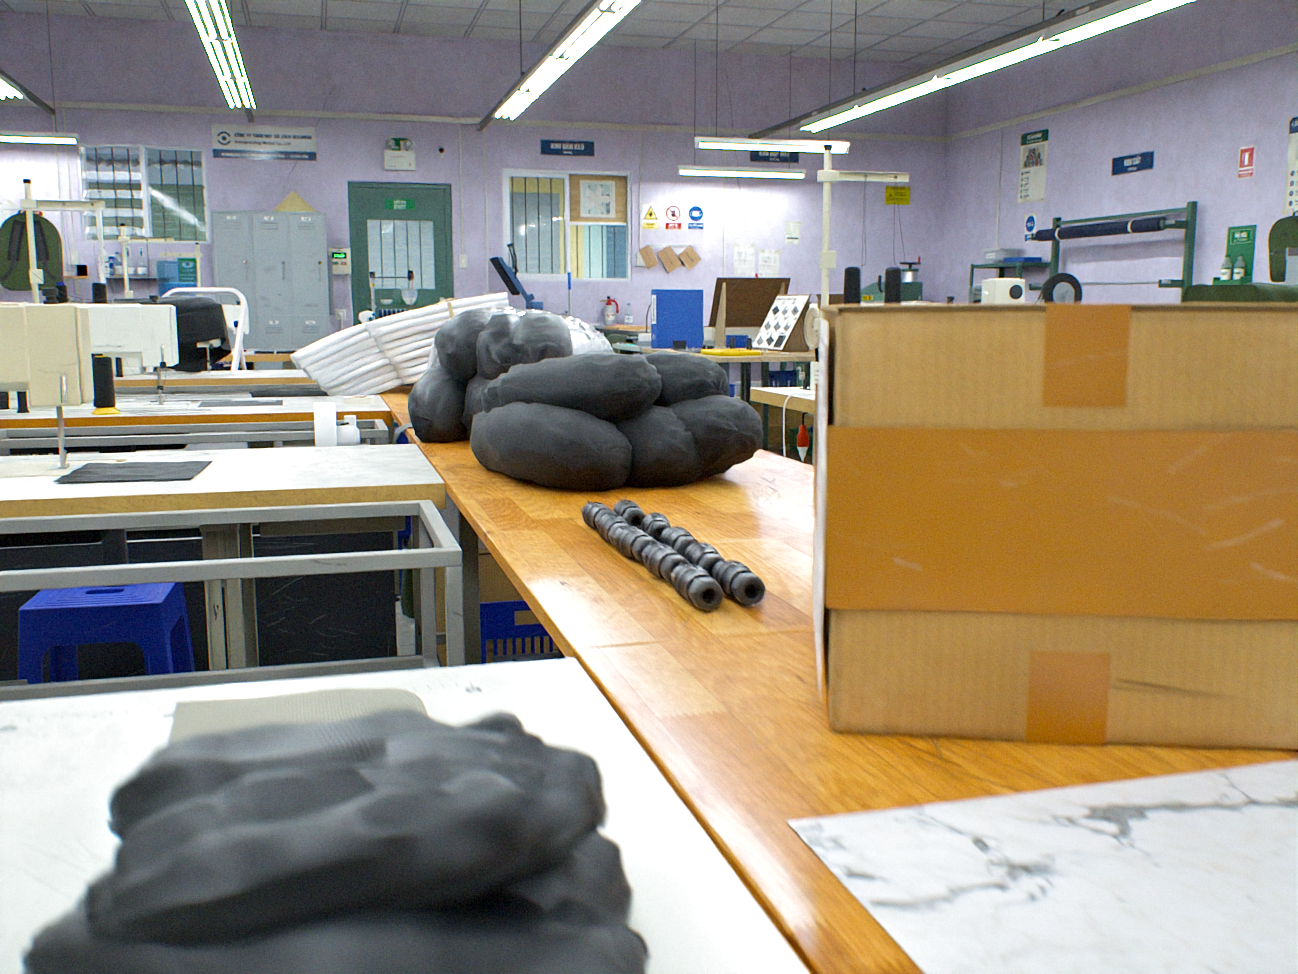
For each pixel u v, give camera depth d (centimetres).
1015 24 1010.7
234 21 998.2
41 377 195.4
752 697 84.1
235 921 42.3
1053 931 52.4
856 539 74.2
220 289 613.4
